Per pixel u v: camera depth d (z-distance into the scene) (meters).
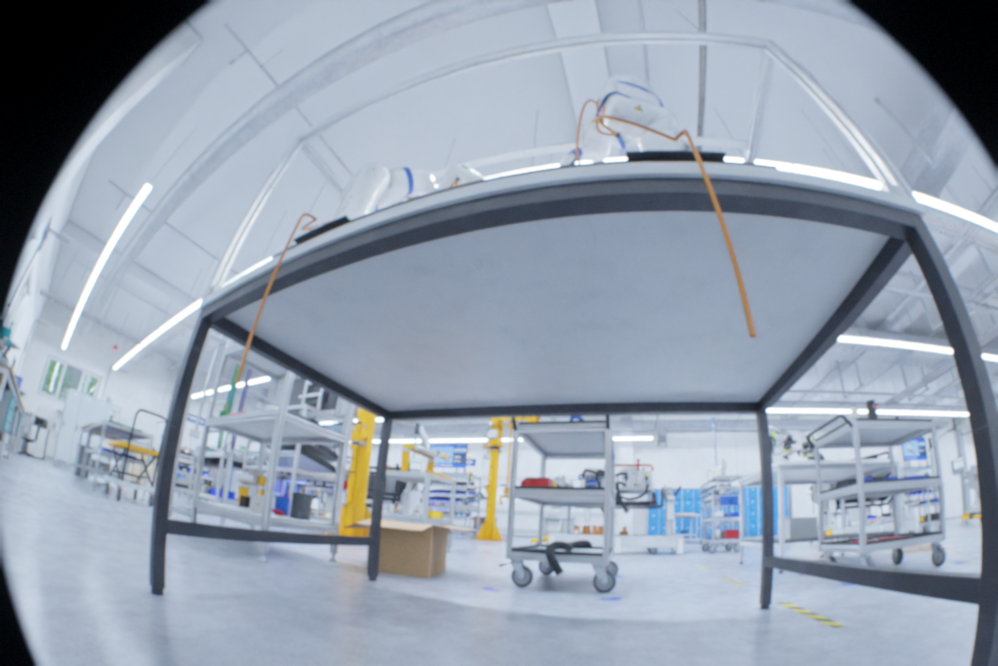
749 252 0.594
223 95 1.947
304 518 1.980
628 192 0.475
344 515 4.073
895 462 2.000
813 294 0.662
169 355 6.088
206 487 4.266
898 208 0.346
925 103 1.173
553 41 0.706
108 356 6.231
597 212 0.522
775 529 10.546
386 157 3.505
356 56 1.682
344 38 1.822
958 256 2.602
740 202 0.441
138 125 1.660
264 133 2.695
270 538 1.060
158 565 0.625
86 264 3.435
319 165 1.156
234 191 3.443
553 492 1.953
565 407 1.584
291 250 0.668
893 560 1.643
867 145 0.378
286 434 2.271
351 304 0.872
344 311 0.904
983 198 1.609
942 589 0.314
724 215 0.519
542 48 0.736
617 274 0.737
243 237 0.877
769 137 2.665
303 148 1.041
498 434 8.902
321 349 1.128
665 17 1.659
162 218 2.754
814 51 1.426
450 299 0.866
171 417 0.705
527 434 2.252
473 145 3.439
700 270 0.681
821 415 11.269
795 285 0.652
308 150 1.055
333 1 1.378
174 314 6.236
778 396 1.183
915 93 1.157
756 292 0.712
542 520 2.665
